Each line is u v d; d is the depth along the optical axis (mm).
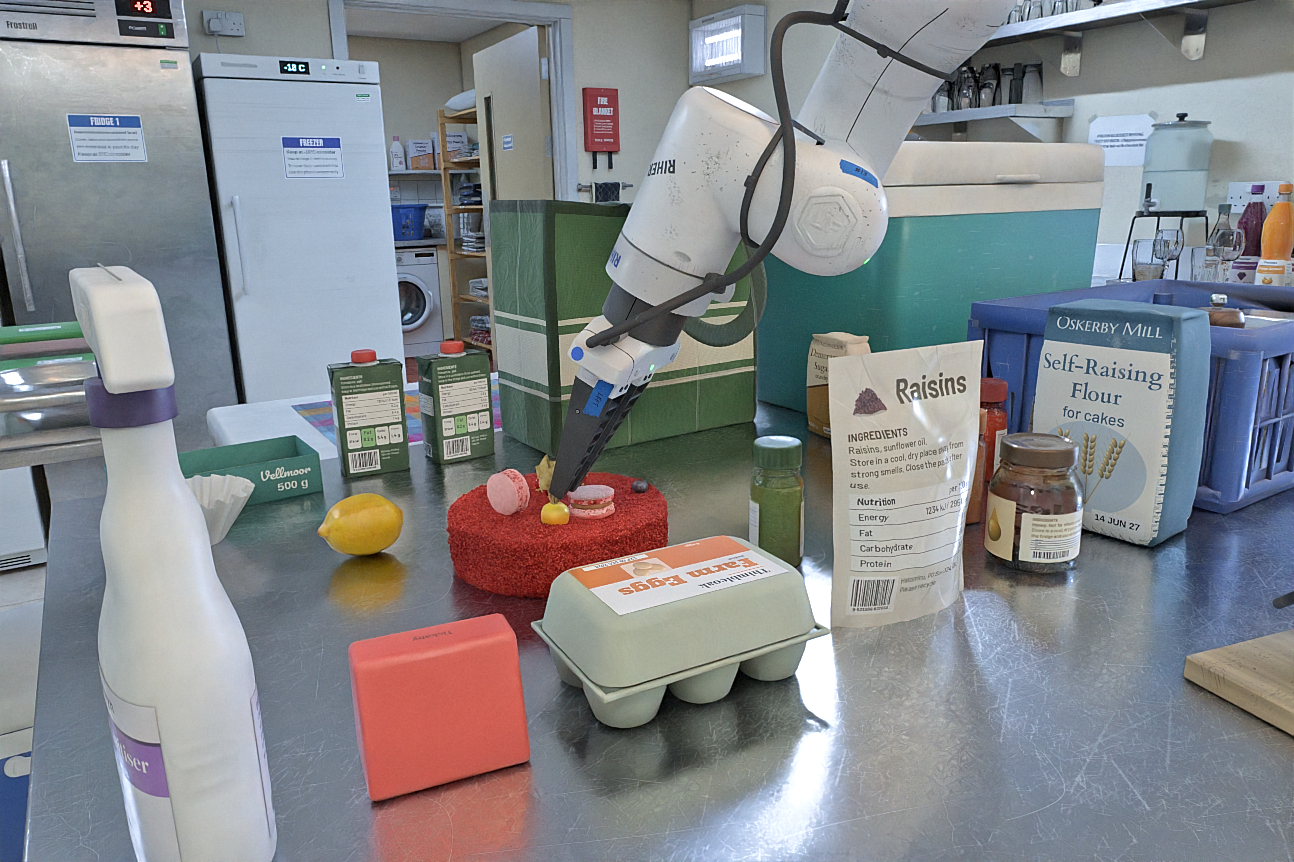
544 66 4496
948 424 634
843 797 455
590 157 4579
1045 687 550
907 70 589
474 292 7024
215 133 3111
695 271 583
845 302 1141
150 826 382
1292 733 494
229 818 388
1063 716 519
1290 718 494
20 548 3053
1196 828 427
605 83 4542
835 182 534
